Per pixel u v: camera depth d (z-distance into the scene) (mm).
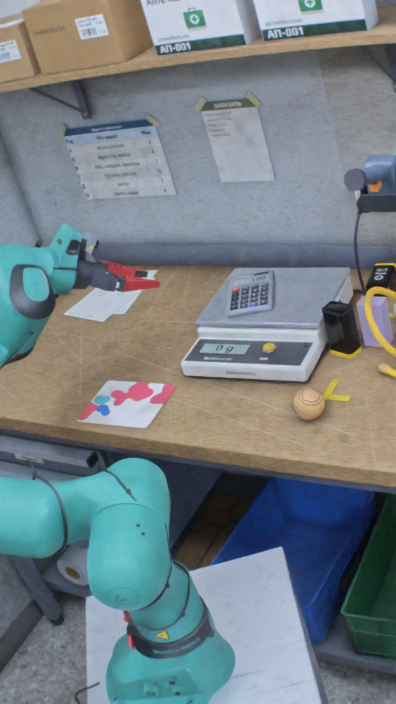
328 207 1991
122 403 1810
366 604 2063
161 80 1985
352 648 2023
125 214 2294
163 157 2120
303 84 1826
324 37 1492
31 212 2455
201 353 1812
